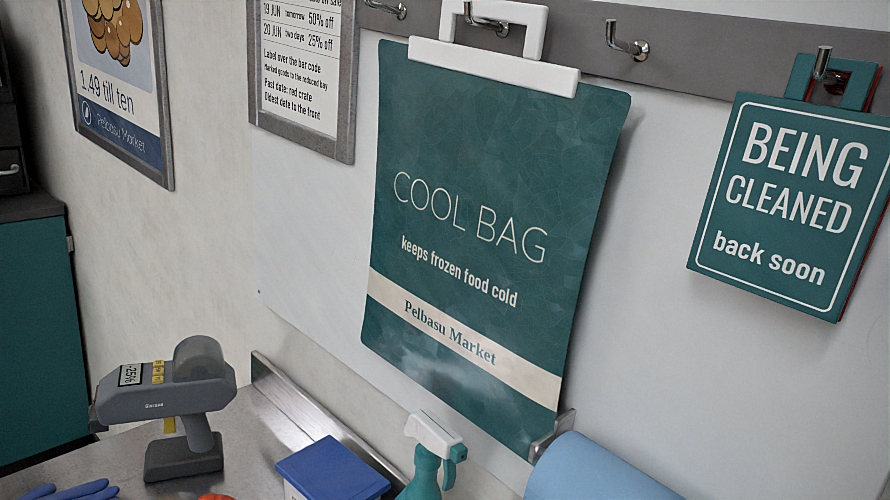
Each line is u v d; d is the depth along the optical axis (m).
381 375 0.918
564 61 0.585
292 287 1.044
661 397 0.601
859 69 0.409
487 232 0.657
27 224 1.824
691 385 0.577
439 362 0.763
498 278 0.661
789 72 0.459
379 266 0.809
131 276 1.636
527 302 0.641
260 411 1.141
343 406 1.040
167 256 1.438
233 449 1.046
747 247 0.477
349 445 1.005
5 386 1.938
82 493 0.922
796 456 0.525
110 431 2.090
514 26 0.616
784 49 0.458
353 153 0.851
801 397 0.512
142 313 1.636
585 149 0.559
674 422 0.597
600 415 0.656
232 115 1.096
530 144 0.599
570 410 0.673
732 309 0.536
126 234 1.596
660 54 0.521
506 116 0.613
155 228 1.453
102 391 0.901
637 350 0.608
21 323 1.906
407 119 0.714
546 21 0.566
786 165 0.448
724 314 0.541
